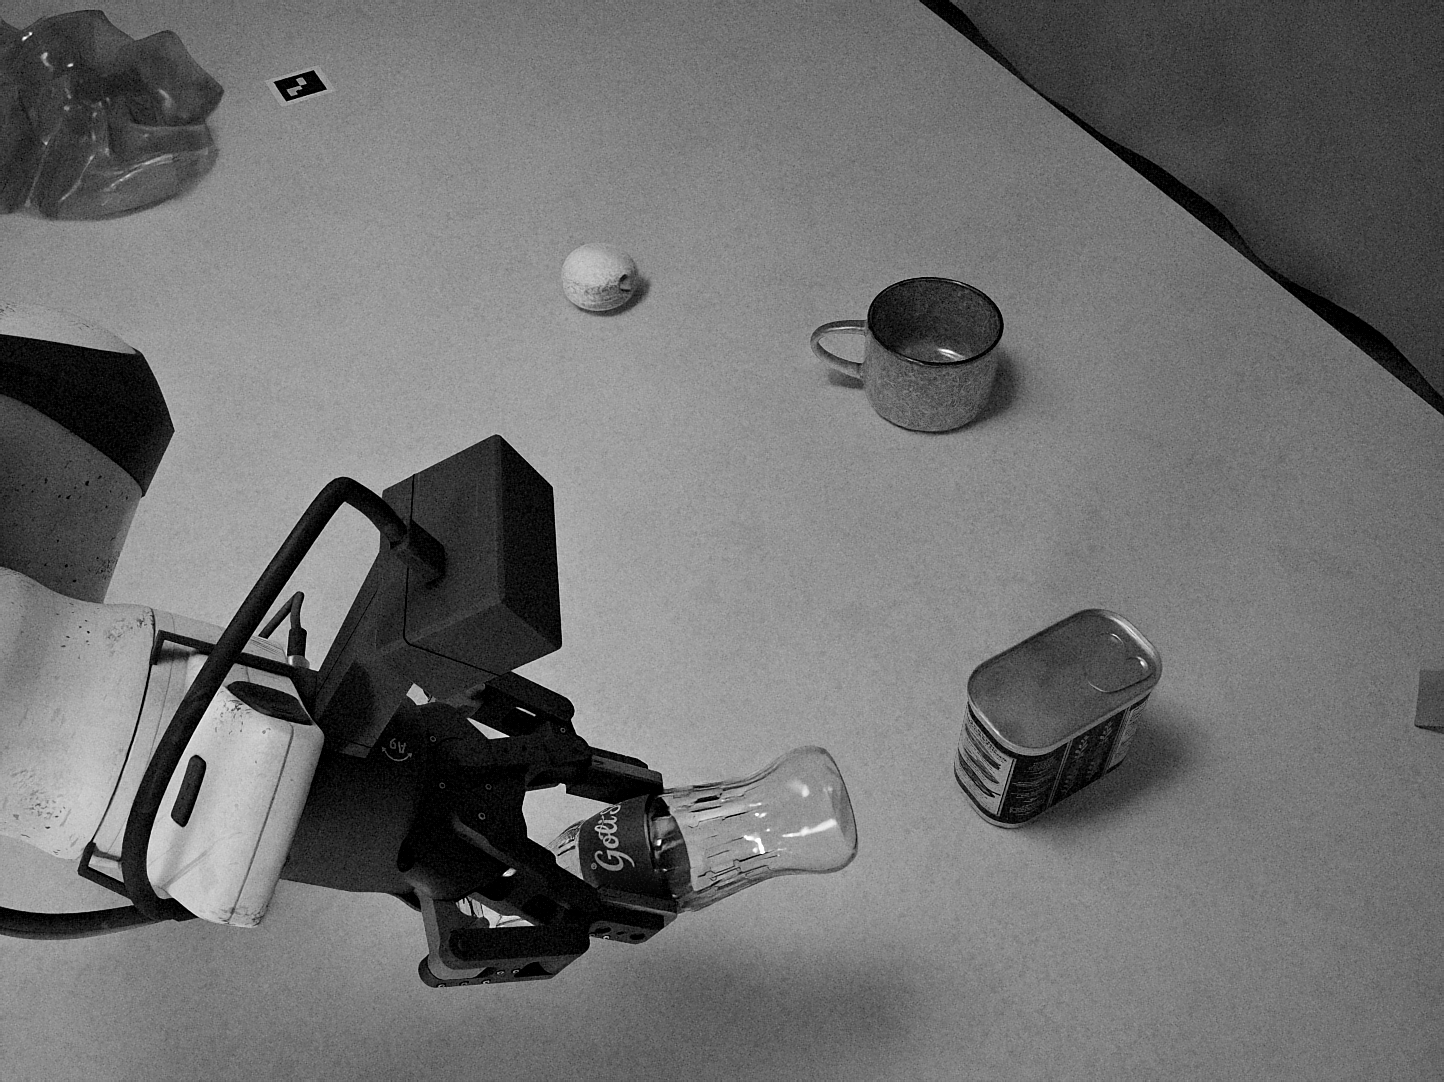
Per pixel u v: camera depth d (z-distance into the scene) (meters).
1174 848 0.727
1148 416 0.940
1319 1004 0.671
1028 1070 0.652
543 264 1.053
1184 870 0.719
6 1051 0.661
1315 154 0.964
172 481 0.908
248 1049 0.662
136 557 0.866
